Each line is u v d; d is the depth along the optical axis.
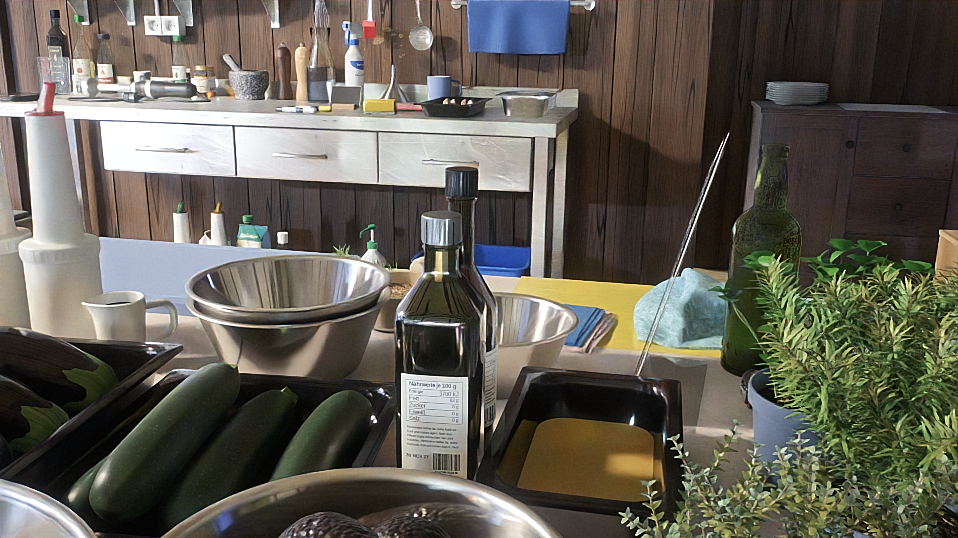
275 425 0.813
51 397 0.867
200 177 3.356
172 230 3.440
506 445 0.726
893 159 3.640
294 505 0.588
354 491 0.601
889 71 3.976
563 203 2.997
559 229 3.023
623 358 1.102
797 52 4.035
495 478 0.670
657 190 2.963
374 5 3.044
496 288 1.396
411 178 2.540
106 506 0.638
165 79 3.242
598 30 2.908
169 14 3.219
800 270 3.843
